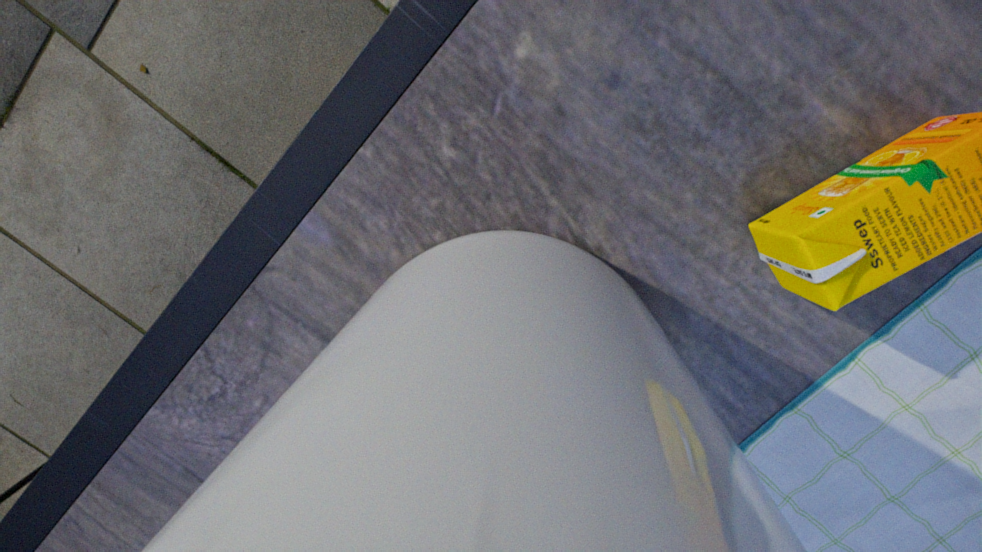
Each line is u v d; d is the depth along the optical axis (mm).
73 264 1128
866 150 292
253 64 1002
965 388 325
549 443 108
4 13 1002
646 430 124
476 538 82
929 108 285
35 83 1033
